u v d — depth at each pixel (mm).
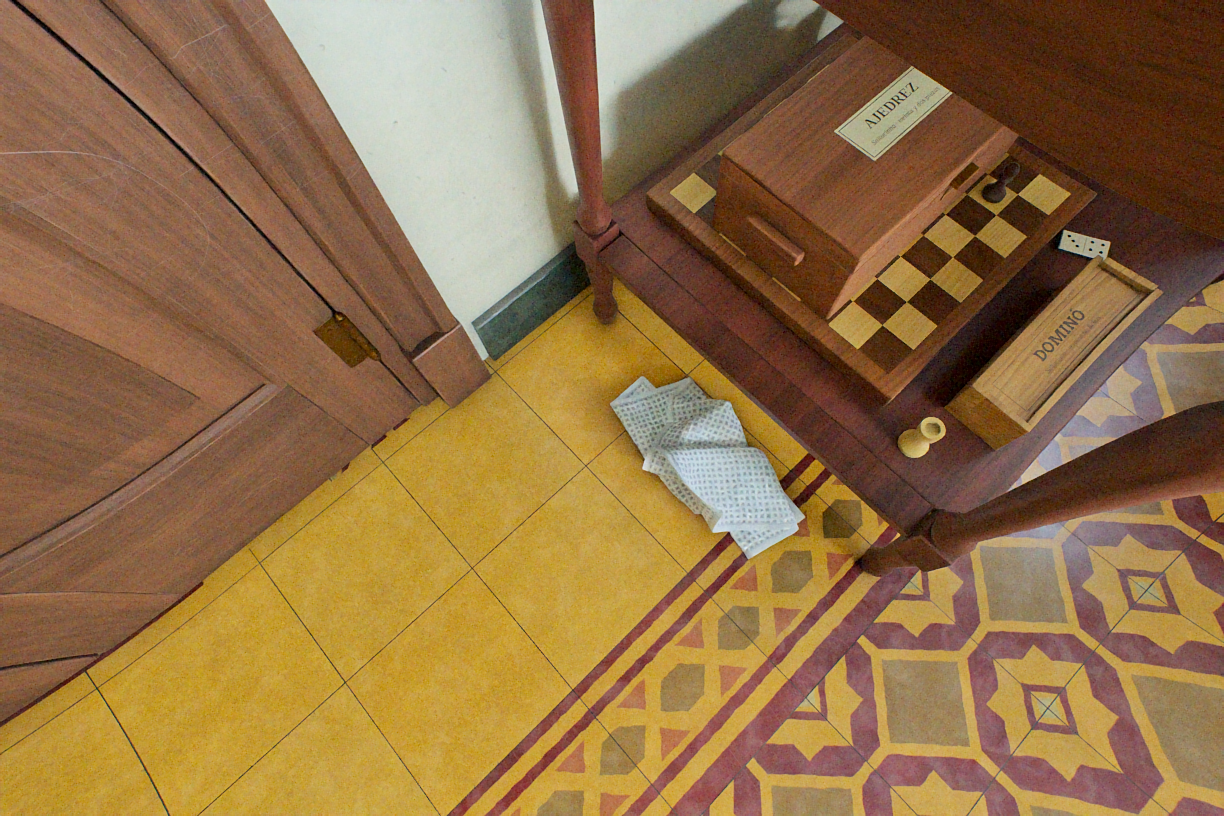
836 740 732
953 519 564
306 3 423
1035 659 758
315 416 730
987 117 614
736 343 689
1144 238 722
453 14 499
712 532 817
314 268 575
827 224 575
